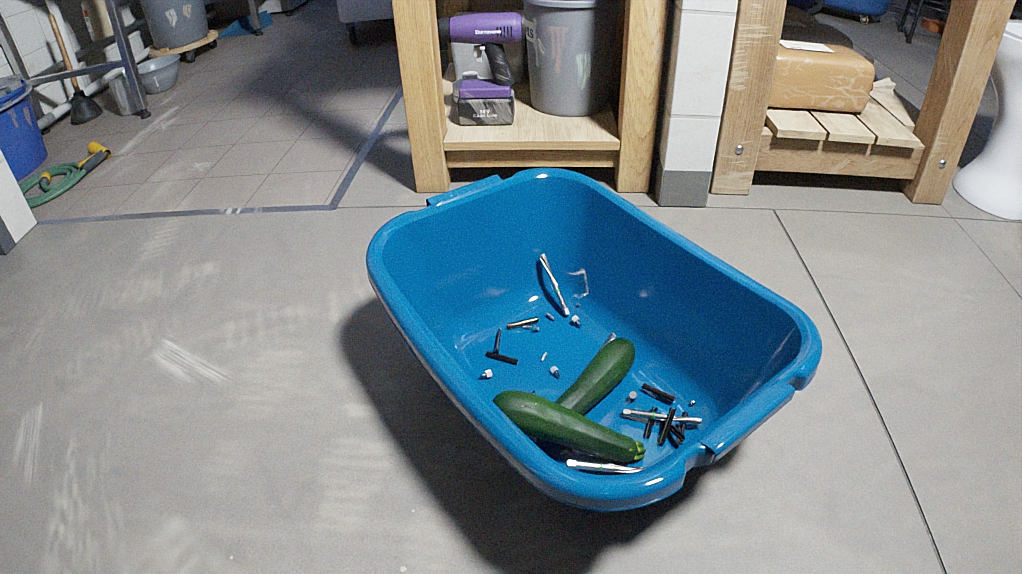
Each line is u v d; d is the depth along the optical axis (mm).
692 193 1156
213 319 937
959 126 1059
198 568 591
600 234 869
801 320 613
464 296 876
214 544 618
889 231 1104
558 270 933
